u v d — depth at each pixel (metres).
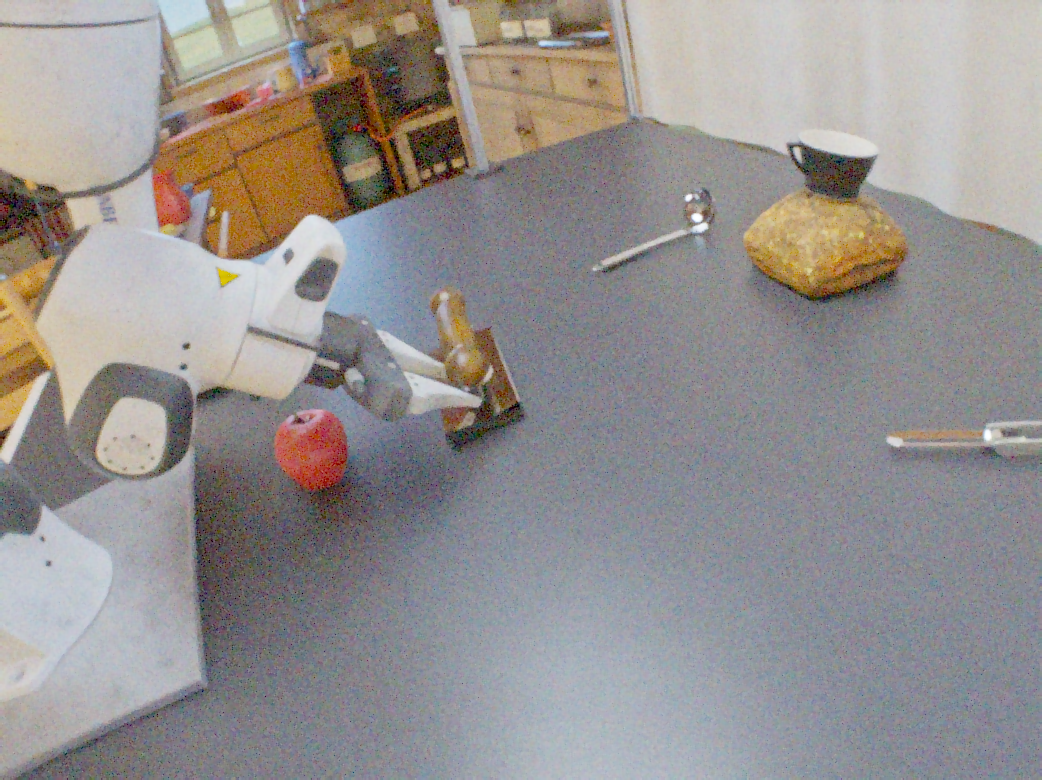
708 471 0.458
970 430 0.415
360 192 3.719
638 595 0.386
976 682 0.283
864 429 0.456
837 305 0.595
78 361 0.317
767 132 1.000
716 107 1.061
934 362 0.498
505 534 0.448
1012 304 0.540
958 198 0.692
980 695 0.276
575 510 0.454
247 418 0.639
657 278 0.701
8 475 0.386
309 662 0.385
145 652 0.393
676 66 1.125
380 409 0.420
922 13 0.616
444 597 0.413
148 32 0.246
